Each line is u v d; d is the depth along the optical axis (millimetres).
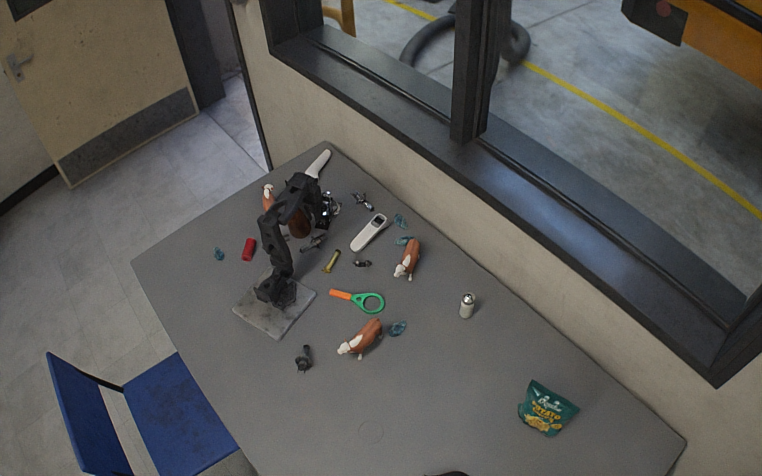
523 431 1059
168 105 2879
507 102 3035
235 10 1738
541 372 1149
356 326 1252
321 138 1778
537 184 1149
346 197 1532
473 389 1133
